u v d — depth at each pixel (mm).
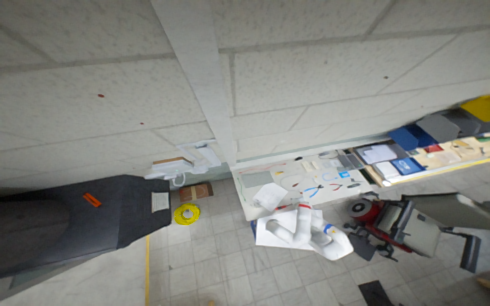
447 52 329
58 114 264
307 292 1497
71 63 189
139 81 233
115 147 437
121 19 155
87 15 146
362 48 265
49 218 559
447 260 1661
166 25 147
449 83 498
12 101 220
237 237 1742
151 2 128
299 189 1220
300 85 333
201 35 162
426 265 1633
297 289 1508
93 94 239
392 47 279
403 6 205
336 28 216
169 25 147
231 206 1926
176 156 640
